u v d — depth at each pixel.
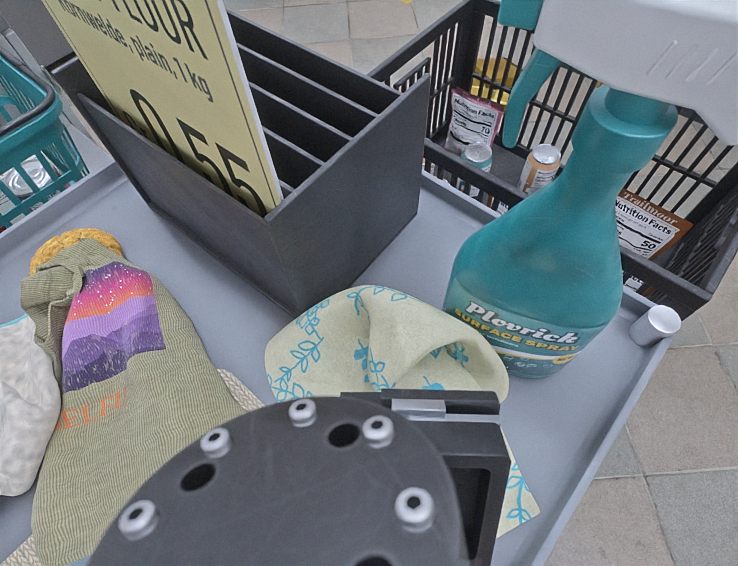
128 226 0.439
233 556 0.064
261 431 0.087
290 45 0.361
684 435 1.140
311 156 0.294
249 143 0.234
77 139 0.861
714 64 0.134
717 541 1.023
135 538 0.070
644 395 1.194
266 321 0.381
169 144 0.324
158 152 0.303
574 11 0.136
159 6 0.194
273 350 0.341
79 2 0.247
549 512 0.299
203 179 0.288
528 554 0.285
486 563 0.192
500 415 0.334
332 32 2.082
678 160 0.782
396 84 0.791
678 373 1.220
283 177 0.341
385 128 0.290
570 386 0.343
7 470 0.296
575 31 0.140
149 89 0.272
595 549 1.024
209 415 0.314
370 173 0.308
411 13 2.134
